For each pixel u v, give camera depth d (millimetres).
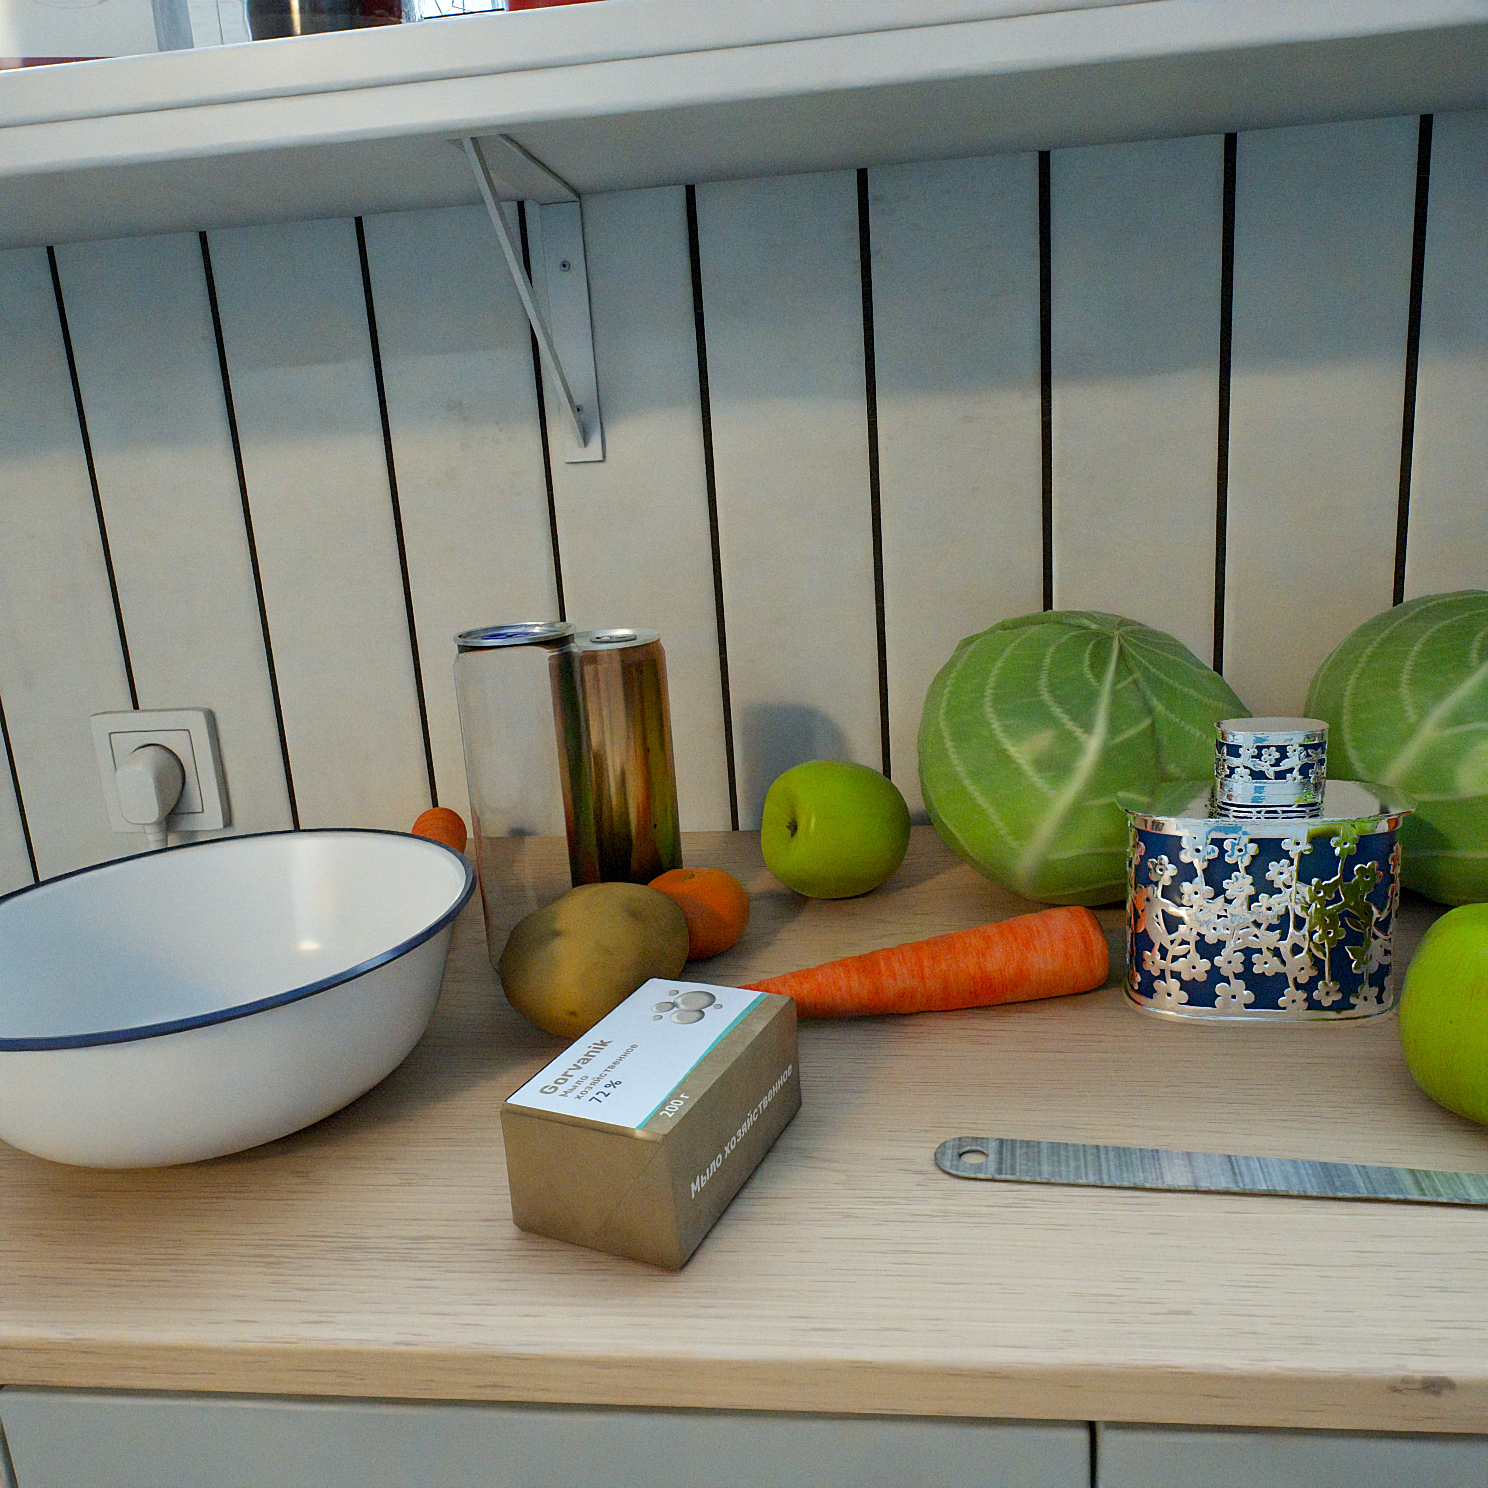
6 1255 372
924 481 694
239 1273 356
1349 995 456
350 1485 340
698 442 703
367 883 528
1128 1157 380
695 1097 352
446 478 725
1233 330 658
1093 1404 302
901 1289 331
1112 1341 307
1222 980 461
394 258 698
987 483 690
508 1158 360
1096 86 534
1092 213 652
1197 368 664
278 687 771
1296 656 694
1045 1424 312
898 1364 306
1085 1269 334
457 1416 330
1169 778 519
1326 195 637
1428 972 388
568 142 568
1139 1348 304
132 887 513
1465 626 537
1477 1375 289
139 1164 386
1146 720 522
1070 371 672
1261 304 652
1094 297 661
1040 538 695
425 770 773
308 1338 327
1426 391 654
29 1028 465
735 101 458
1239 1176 366
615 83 459
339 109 472
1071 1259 338
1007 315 668
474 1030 501
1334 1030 455
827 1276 338
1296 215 640
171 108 481
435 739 766
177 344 724
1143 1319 314
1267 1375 295
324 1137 427
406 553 740
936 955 480
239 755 784
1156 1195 364
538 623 558
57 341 733
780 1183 382
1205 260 651
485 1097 447
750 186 668
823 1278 337
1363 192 634
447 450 721
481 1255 357
